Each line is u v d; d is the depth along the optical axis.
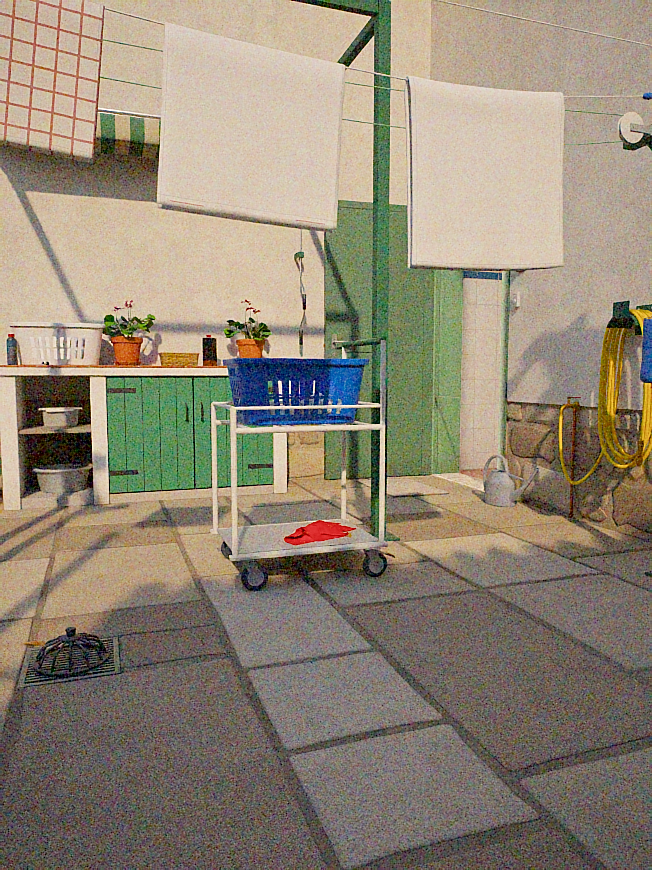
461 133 1.758
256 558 2.348
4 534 3.193
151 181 4.341
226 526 3.365
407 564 2.698
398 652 1.847
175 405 4.008
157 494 4.035
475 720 1.485
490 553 2.865
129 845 1.091
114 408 3.890
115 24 4.184
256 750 1.367
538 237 1.871
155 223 4.373
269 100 1.578
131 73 4.242
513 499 3.824
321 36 4.639
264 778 1.272
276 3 4.513
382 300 3.005
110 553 2.861
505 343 4.112
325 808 1.185
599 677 1.697
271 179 1.598
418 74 4.911
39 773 1.287
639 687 1.643
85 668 1.729
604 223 3.297
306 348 4.805
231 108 1.548
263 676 1.700
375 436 3.059
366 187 4.852
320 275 4.792
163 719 1.489
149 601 2.258
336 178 1.652
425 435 5.007
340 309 4.728
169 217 4.400
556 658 1.810
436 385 5.054
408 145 1.745
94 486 3.887
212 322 4.558
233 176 1.560
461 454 5.329
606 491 3.357
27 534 3.194
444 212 1.762
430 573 2.577
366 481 4.706
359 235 4.719
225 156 1.550
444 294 5.008
